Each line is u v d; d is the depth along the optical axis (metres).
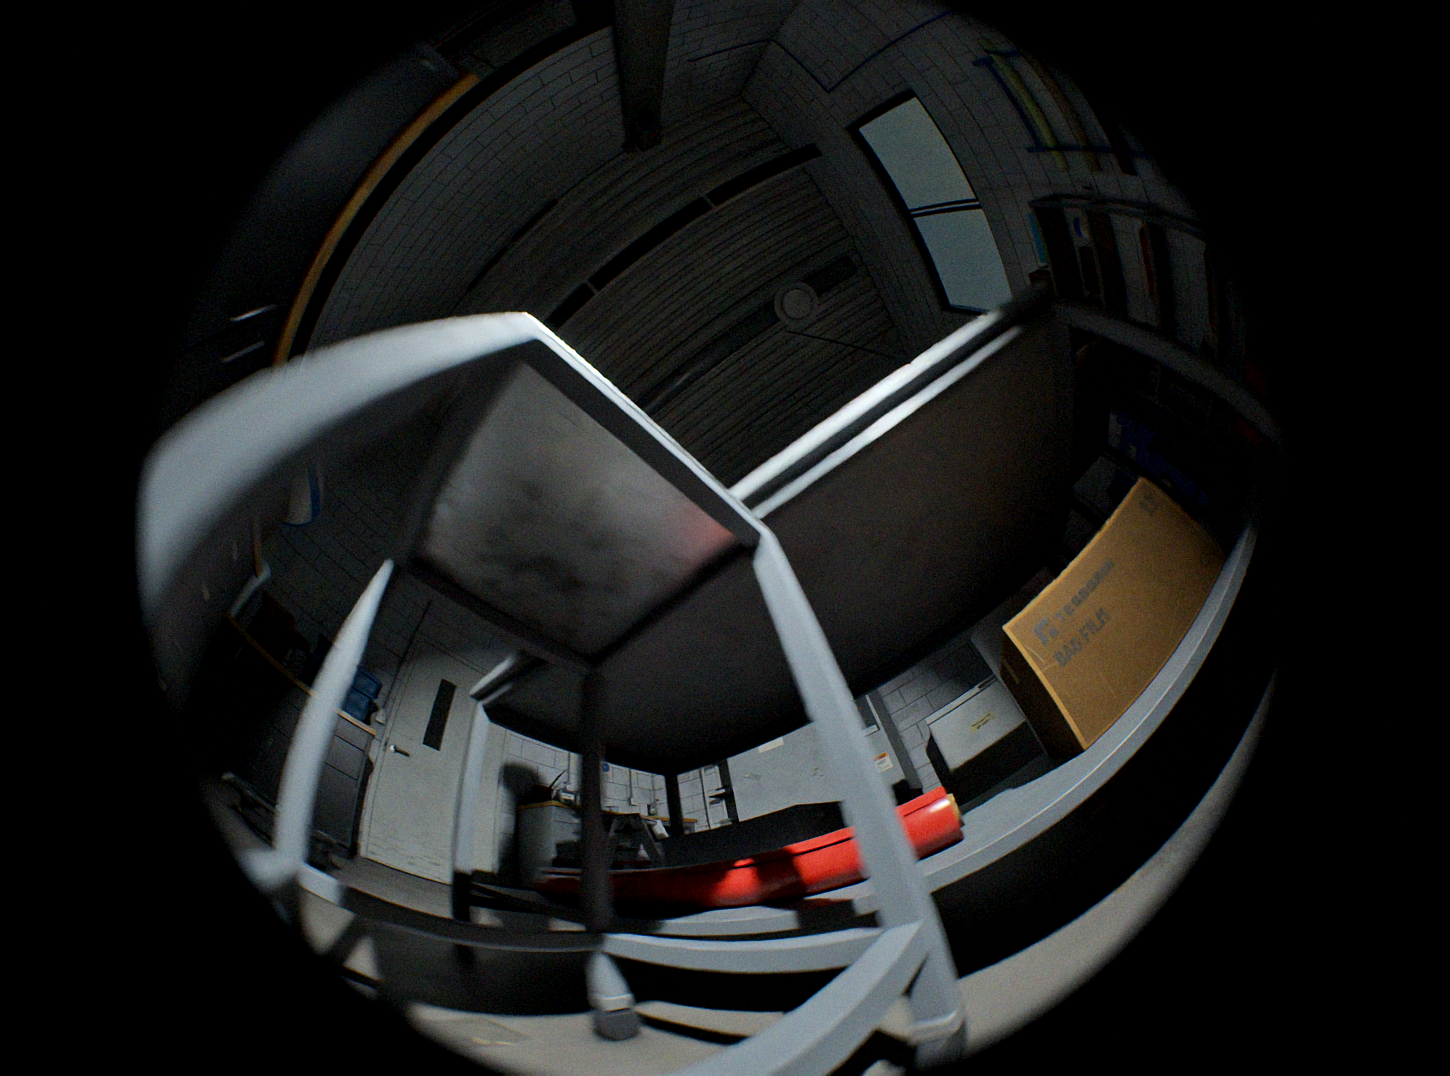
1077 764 0.207
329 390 0.065
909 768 1.978
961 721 1.811
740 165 2.460
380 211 0.796
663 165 2.580
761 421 4.794
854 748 0.240
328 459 0.077
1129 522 0.315
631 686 0.992
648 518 0.463
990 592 1.081
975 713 1.777
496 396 0.329
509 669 0.867
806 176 2.794
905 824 0.302
